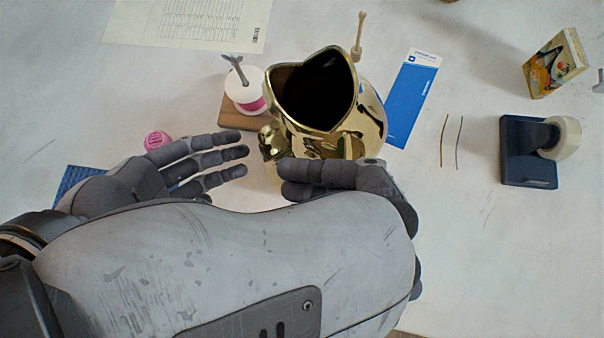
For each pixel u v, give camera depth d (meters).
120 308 0.061
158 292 0.063
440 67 0.513
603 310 0.400
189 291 0.065
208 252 0.069
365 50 0.534
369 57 0.530
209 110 0.529
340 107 0.364
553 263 0.420
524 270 0.421
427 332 0.411
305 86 0.289
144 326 0.062
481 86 0.498
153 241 0.067
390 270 0.095
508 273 0.421
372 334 0.102
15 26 0.618
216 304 0.068
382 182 0.125
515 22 0.524
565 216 0.435
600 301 0.403
